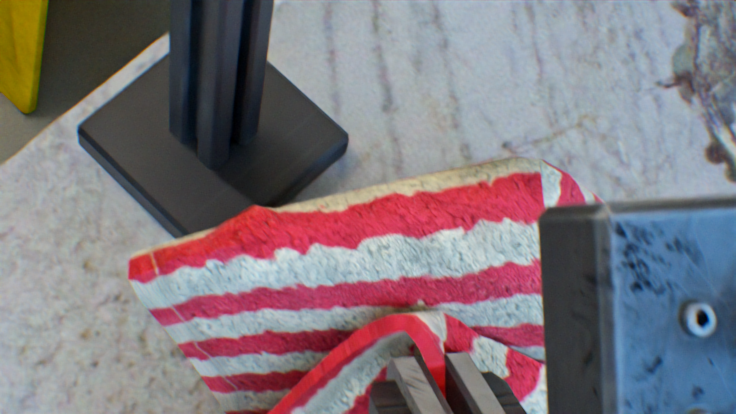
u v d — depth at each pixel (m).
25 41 1.185
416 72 0.473
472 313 0.336
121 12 1.307
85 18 1.300
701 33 0.493
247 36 0.384
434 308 0.336
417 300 0.333
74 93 1.269
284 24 0.475
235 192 0.436
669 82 0.484
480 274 0.325
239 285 0.329
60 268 0.432
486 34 0.482
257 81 0.409
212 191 0.435
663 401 0.178
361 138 0.461
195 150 0.440
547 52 0.482
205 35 0.370
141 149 0.438
